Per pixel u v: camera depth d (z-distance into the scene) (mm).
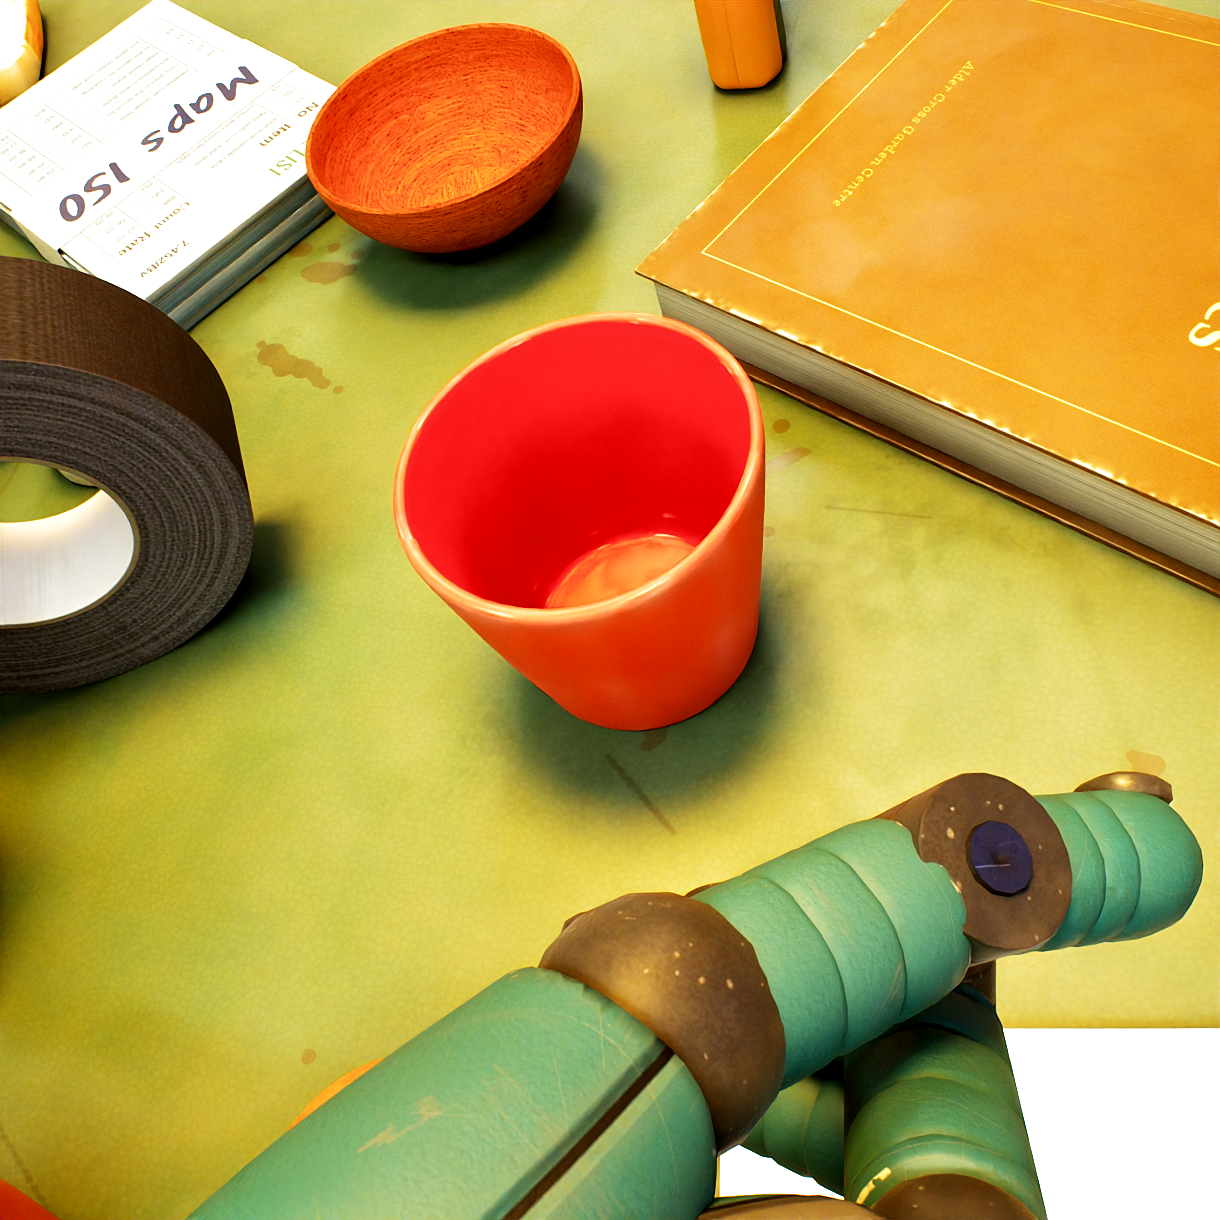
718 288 467
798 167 492
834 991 90
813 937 91
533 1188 72
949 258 448
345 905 407
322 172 545
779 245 471
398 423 518
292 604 480
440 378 526
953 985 98
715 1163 81
